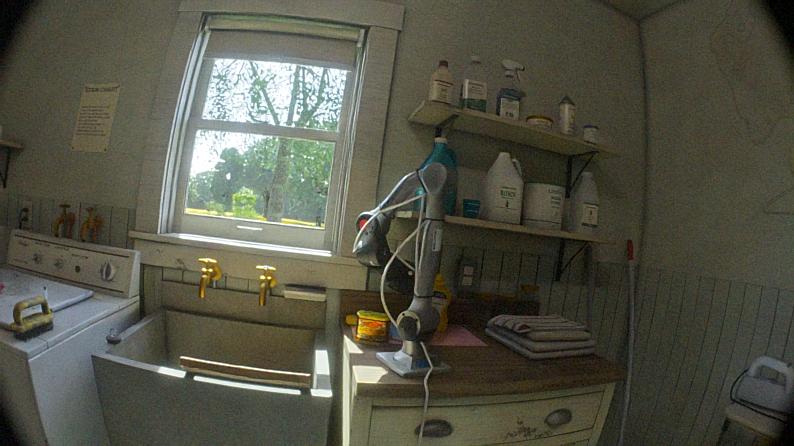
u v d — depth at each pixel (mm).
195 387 742
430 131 1403
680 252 1383
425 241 920
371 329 1075
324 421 807
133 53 1145
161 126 1180
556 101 1511
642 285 1605
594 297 1595
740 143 1051
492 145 1456
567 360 1056
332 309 1360
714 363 1083
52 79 1053
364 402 837
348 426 867
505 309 1475
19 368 464
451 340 1201
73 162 1114
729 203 1119
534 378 901
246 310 1275
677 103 1408
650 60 1567
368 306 1364
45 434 477
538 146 1463
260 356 1256
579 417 974
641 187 1635
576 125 1537
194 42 1196
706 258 1227
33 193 1066
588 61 1546
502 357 1066
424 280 917
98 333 811
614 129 1586
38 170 1068
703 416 1058
